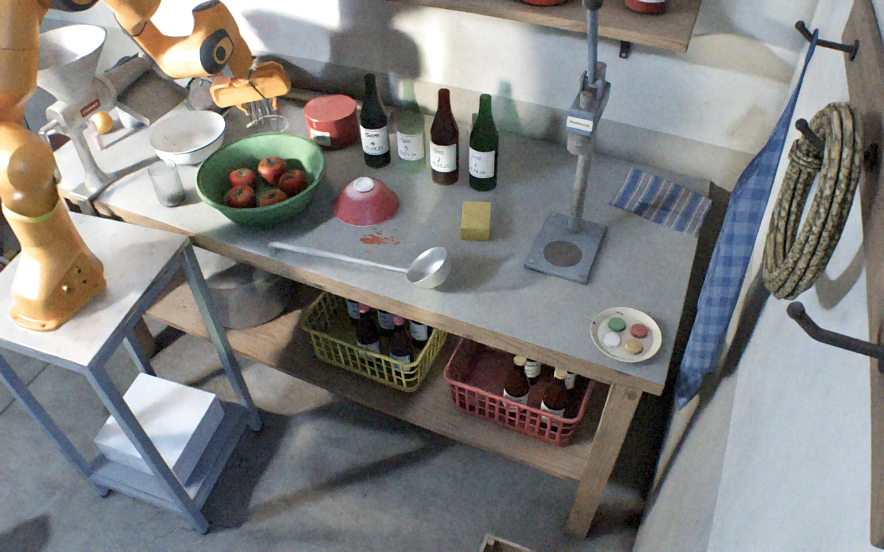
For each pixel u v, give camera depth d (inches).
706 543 31.99
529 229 55.22
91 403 80.09
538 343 46.39
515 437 67.29
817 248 20.23
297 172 58.22
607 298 49.33
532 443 66.71
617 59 56.02
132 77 60.64
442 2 48.93
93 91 56.43
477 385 72.00
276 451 75.24
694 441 48.42
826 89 34.94
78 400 80.41
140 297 50.43
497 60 61.22
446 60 63.58
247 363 84.72
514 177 60.50
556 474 64.47
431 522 68.68
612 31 44.84
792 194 25.83
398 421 78.06
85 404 79.97
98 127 66.63
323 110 63.24
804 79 43.63
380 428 77.39
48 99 97.98
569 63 58.28
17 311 48.82
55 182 46.59
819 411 21.19
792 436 23.46
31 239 46.08
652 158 61.07
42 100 98.94
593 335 46.25
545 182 59.87
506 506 69.81
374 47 66.08
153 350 85.60
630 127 59.92
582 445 66.33
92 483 67.72
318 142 63.95
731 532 27.71
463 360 70.51
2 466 73.11
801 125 21.30
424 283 48.75
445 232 55.17
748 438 30.76
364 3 63.00
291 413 79.07
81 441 75.97
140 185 61.22
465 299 49.62
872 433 14.65
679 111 56.71
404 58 65.48
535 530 67.68
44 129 53.81
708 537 32.04
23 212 44.08
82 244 49.85
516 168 61.51
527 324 47.69
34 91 41.84
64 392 81.30
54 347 46.60
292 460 74.37
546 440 66.18
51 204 45.63
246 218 54.35
